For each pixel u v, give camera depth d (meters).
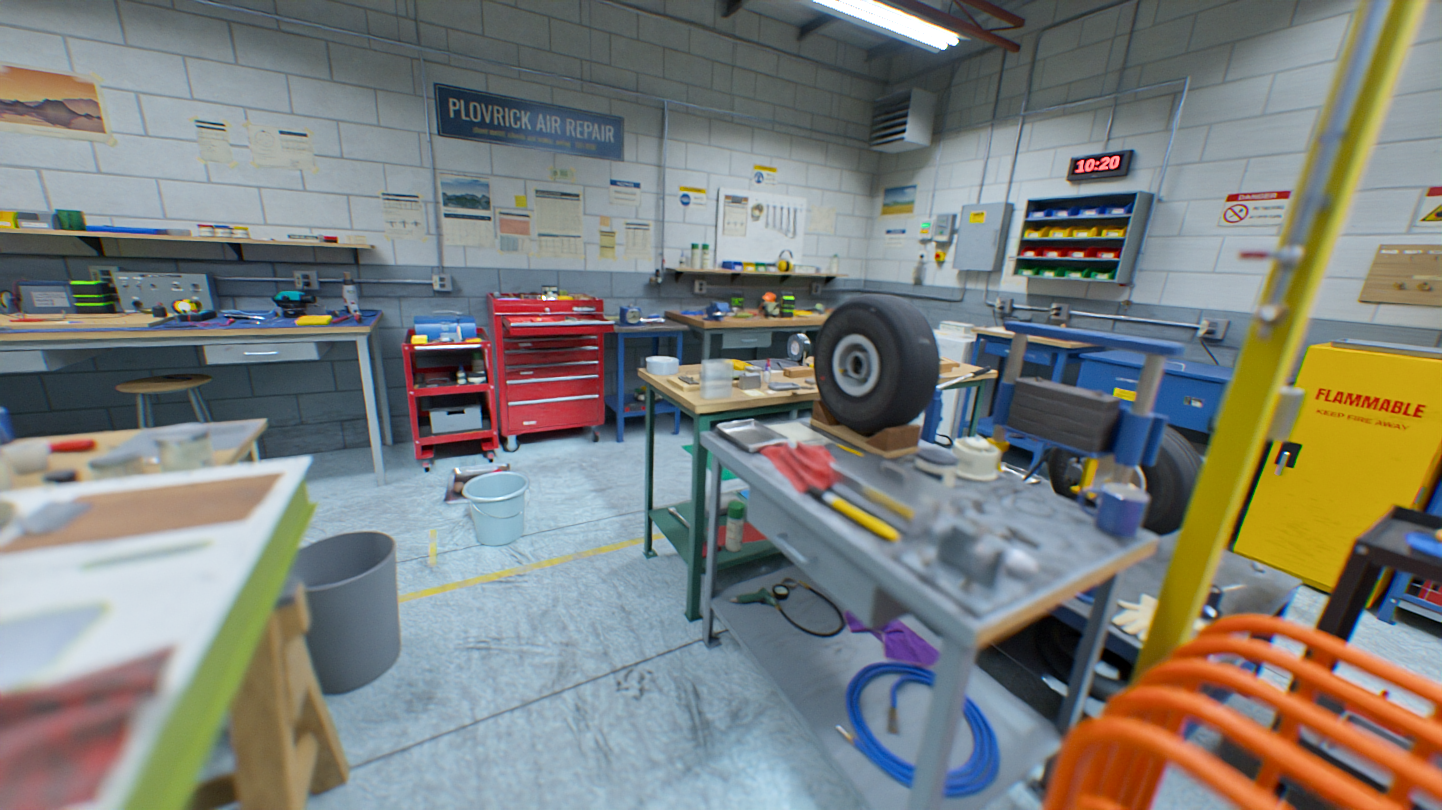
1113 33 3.055
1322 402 2.155
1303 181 0.883
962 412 3.615
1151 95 2.921
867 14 2.922
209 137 2.573
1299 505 2.239
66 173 2.378
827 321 1.595
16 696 0.524
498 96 3.131
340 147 2.834
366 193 2.941
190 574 0.752
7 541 0.803
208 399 2.837
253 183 2.698
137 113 2.437
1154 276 2.980
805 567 1.223
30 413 2.521
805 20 3.877
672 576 2.121
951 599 0.844
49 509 0.872
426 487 2.782
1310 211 0.855
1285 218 2.503
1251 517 2.378
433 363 3.342
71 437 1.307
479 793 1.245
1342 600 1.146
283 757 0.882
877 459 1.261
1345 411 2.101
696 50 3.647
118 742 0.492
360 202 2.939
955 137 4.023
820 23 3.802
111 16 2.323
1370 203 2.273
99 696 0.522
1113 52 3.064
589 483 2.928
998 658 1.763
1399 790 0.810
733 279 4.262
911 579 0.892
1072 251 3.222
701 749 1.384
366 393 2.622
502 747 1.362
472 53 3.014
